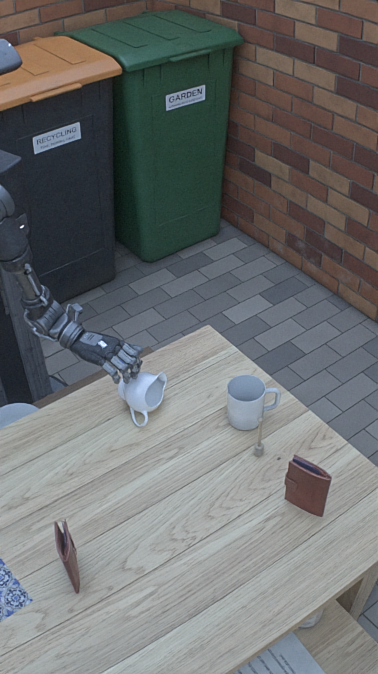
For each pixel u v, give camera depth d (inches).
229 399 56.14
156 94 103.14
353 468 54.04
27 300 54.81
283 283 119.84
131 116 103.78
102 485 53.88
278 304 115.46
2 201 48.29
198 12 112.63
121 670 41.75
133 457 55.99
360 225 104.05
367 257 105.86
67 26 115.16
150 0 121.86
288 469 49.43
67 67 93.38
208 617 44.73
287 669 51.19
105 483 54.02
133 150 108.47
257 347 107.56
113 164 116.66
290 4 93.80
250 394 58.85
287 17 96.04
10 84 89.56
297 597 45.55
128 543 49.66
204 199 123.87
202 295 118.08
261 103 110.64
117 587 46.79
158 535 50.14
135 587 46.76
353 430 93.74
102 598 46.10
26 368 81.45
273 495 52.50
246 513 51.34
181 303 116.64
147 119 105.16
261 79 107.73
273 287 119.07
